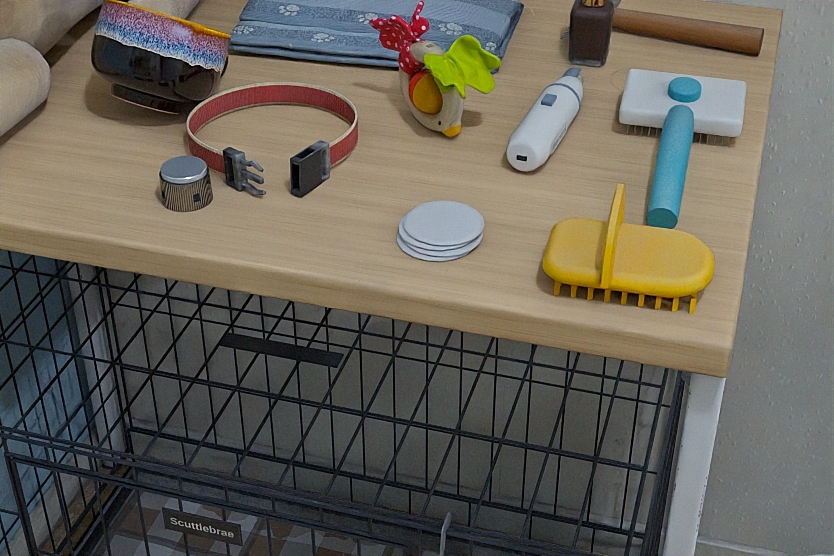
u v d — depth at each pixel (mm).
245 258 885
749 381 1492
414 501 1746
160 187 935
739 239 904
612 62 1134
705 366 817
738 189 959
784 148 1317
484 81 994
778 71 1273
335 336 1637
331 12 1159
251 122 1044
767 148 1322
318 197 950
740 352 1473
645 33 1172
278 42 1125
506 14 1160
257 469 1801
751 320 1444
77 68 1126
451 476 1717
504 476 1689
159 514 1732
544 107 995
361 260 883
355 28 1141
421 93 1005
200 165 934
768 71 1120
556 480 1622
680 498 905
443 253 879
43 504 1598
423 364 1621
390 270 873
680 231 865
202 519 1116
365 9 1161
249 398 1744
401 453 1719
